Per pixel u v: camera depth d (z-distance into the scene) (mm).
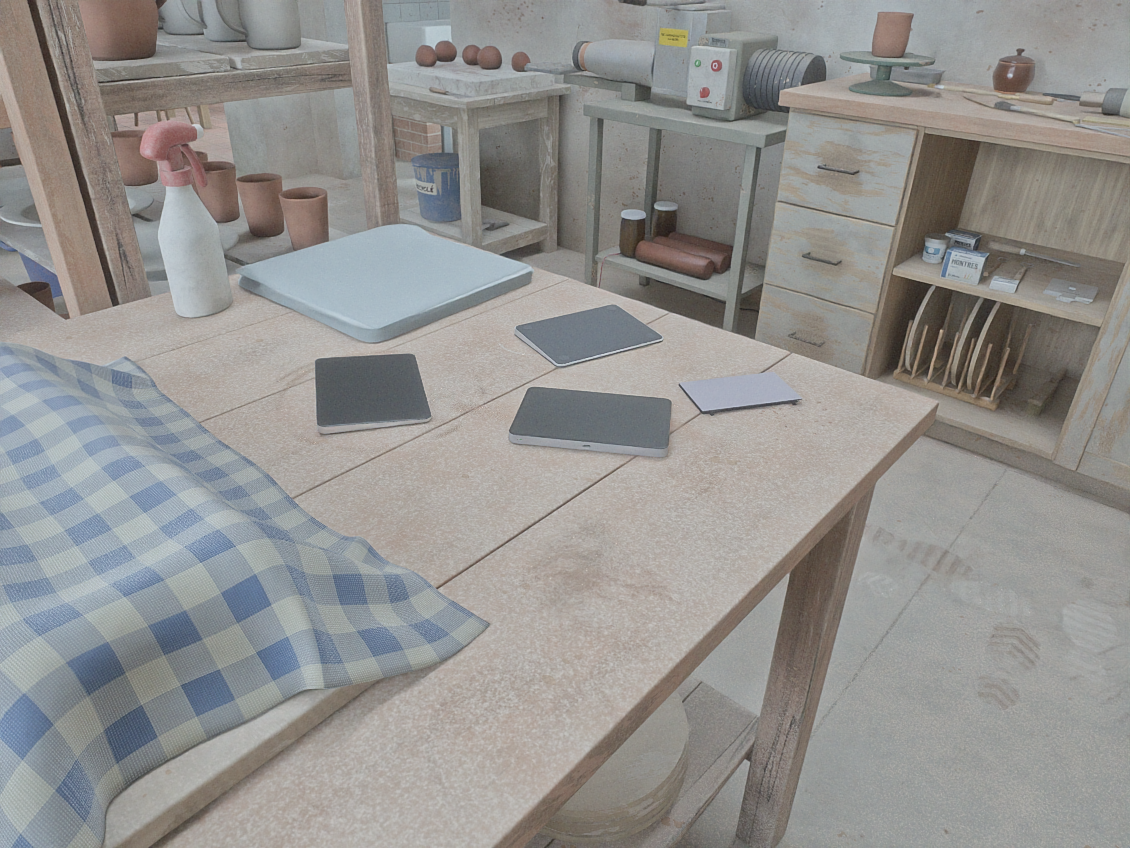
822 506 733
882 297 2294
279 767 490
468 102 3022
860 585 1825
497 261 1218
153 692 471
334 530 687
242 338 1010
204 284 1045
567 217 3720
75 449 620
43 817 400
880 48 2174
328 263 1193
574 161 3573
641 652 577
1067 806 1362
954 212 2511
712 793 1127
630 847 1055
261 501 716
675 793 1110
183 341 999
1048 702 1551
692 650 582
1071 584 1845
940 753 1446
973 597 1800
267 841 450
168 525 544
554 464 782
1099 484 2134
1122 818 1345
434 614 601
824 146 2224
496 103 3128
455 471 768
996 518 2054
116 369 926
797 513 723
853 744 1459
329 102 4584
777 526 706
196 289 1042
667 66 2686
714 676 1587
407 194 4537
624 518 711
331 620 538
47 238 1076
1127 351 1931
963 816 1342
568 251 3761
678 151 3207
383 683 547
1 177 1866
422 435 822
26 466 609
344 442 807
